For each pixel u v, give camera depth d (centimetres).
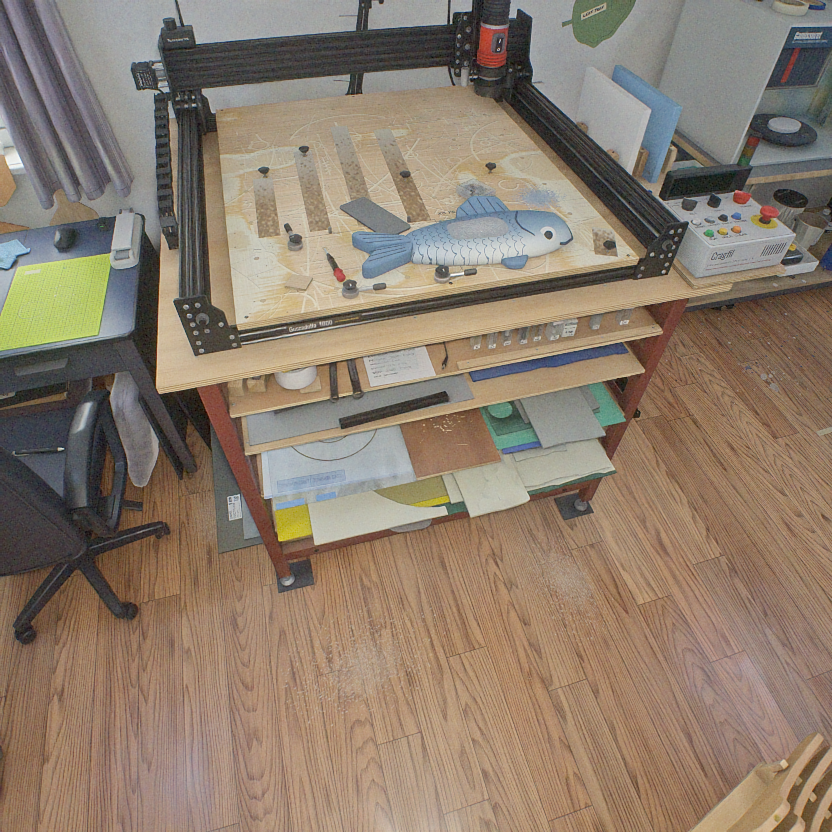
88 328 156.0
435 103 169.4
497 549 194.5
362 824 143.1
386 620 178.1
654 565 191.4
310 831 141.9
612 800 147.1
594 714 161.0
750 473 216.5
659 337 138.1
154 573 186.5
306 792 147.5
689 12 197.3
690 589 185.9
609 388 167.1
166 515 200.7
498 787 149.0
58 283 169.0
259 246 118.9
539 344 131.2
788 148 207.7
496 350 129.6
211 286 119.2
